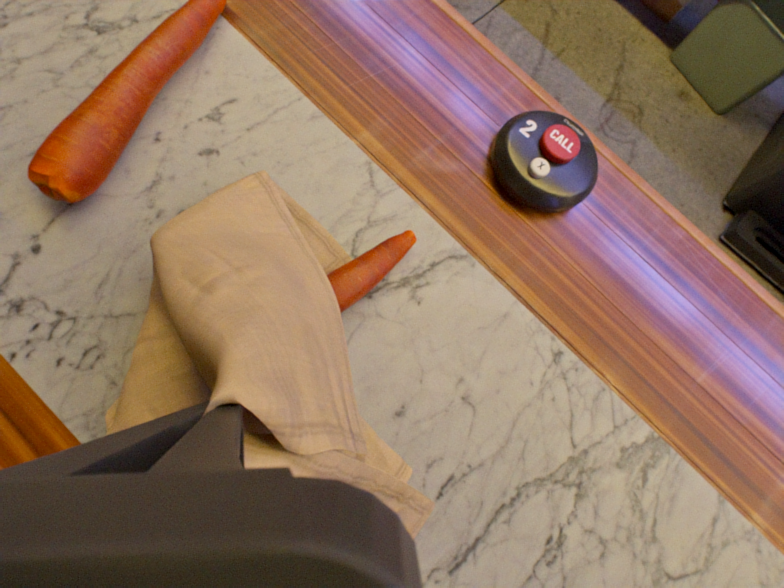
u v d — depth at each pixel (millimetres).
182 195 222
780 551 224
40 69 228
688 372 243
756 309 262
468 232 244
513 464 212
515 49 1264
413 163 250
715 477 229
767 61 1143
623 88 1292
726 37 1193
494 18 1283
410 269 231
